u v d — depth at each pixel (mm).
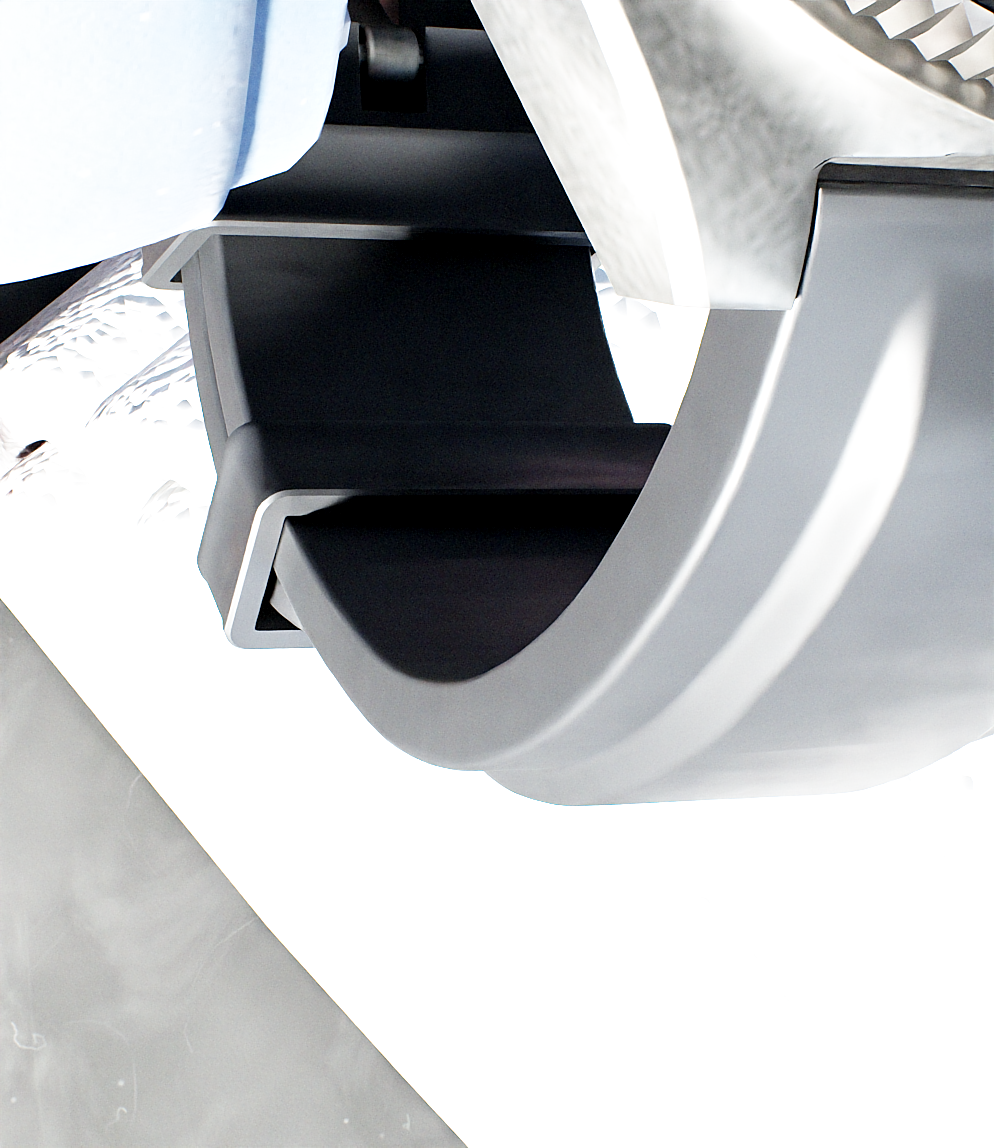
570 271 142
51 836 420
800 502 93
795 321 88
